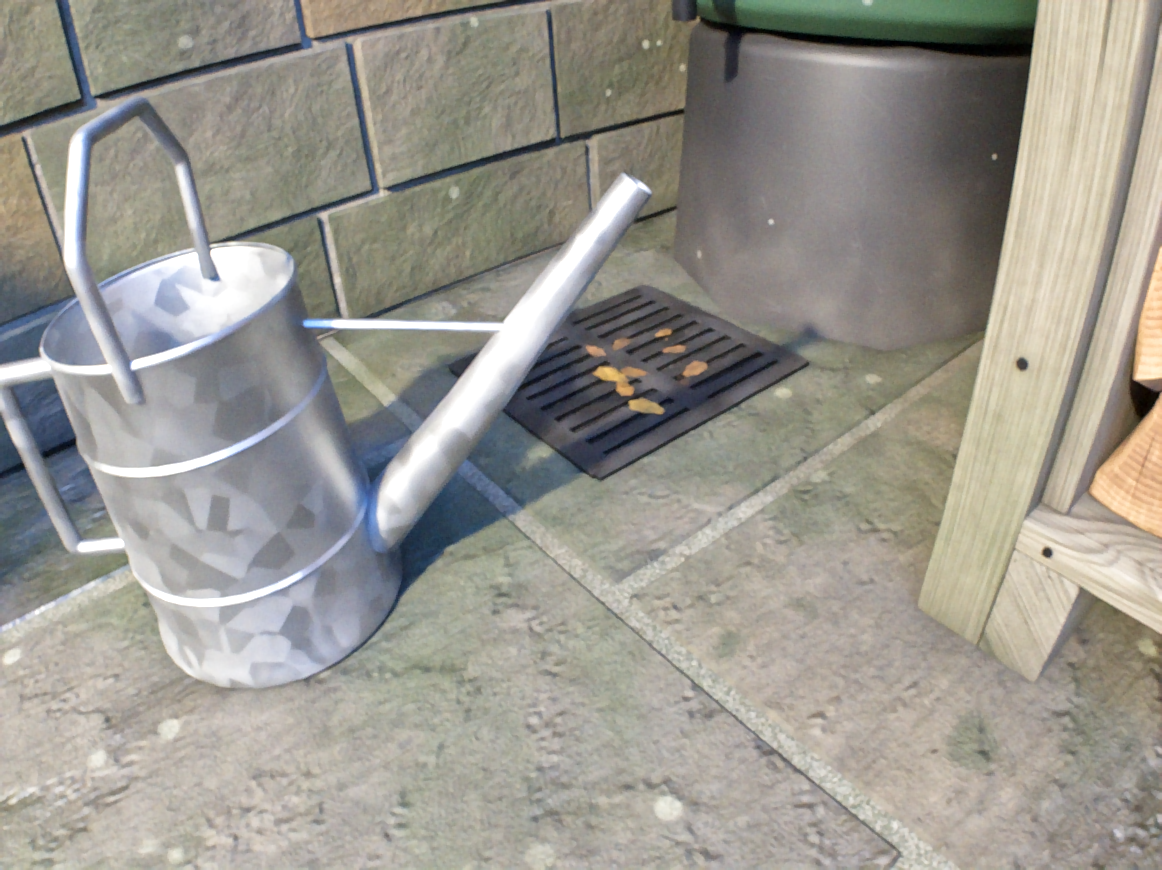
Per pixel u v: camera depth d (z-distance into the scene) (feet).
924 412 2.252
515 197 3.108
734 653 1.596
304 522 1.467
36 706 1.500
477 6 2.632
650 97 3.291
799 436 2.191
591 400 2.369
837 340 2.618
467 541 1.918
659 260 3.219
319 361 1.501
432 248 2.970
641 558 1.840
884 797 1.297
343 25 2.359
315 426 1.462
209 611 1.448
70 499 2.120
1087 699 1.407
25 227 1.994
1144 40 0.863
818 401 2.327
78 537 1.624
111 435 1.232
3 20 1.691
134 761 1.400
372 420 2.374
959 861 1.179
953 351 2.528
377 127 2.595
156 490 1.290
